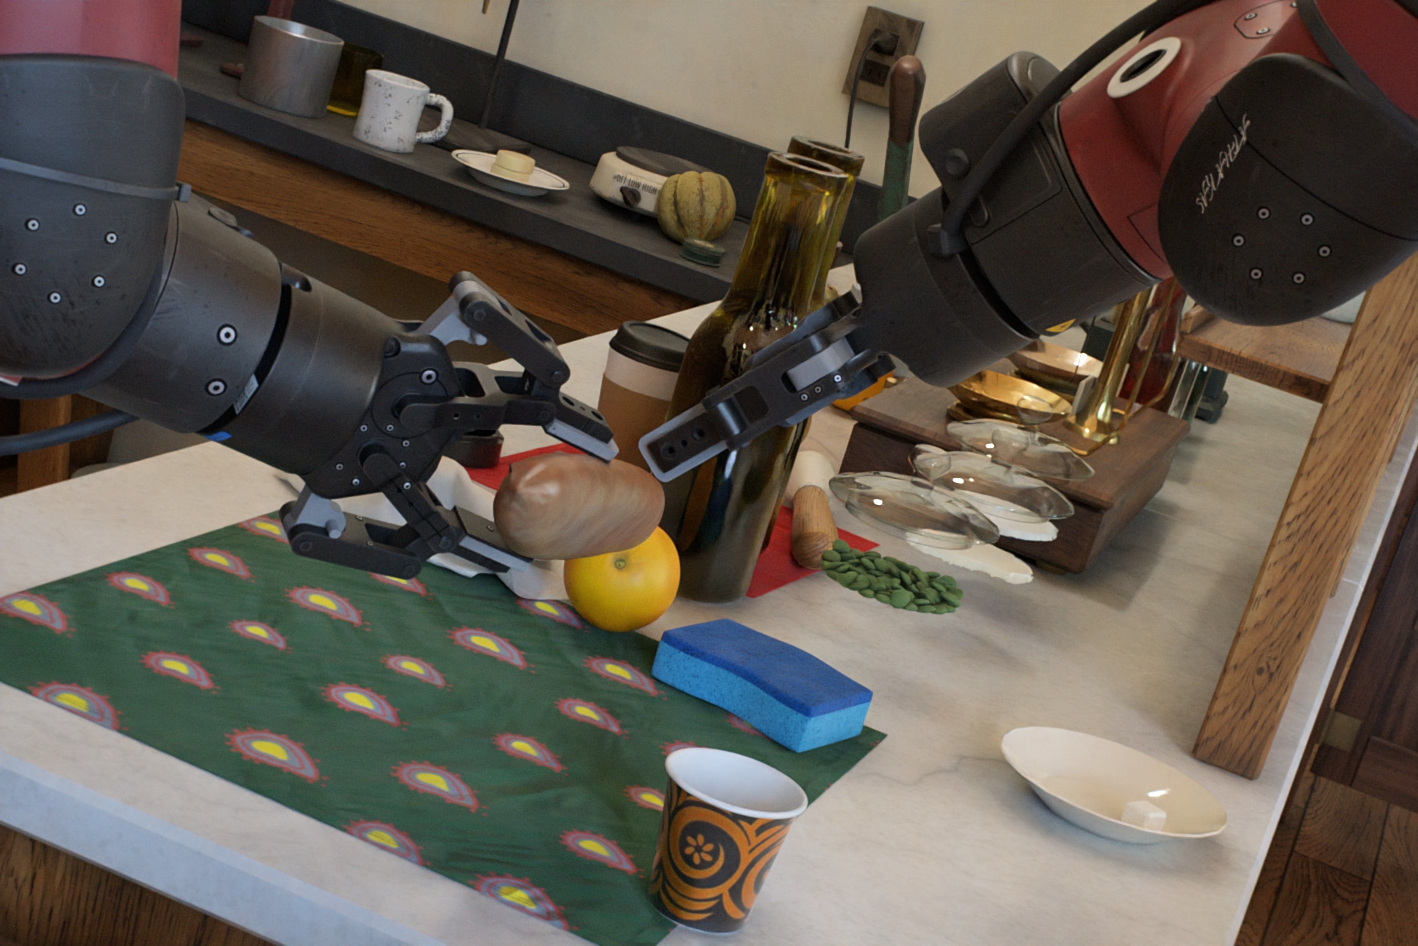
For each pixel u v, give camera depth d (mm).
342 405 938
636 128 3335
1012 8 3177
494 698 1195
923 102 3234
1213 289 827
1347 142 772
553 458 963
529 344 981
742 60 3306
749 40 3298
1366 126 767
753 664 1269
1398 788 4181
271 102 3031
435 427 980
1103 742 1341
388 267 3528
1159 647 1630
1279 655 1396
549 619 1329
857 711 1276
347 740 1097
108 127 730
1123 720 1455
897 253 982
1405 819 4461
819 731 1248
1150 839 1245
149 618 1169
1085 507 1704
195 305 894
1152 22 919
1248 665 1402
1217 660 1640
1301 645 1391
